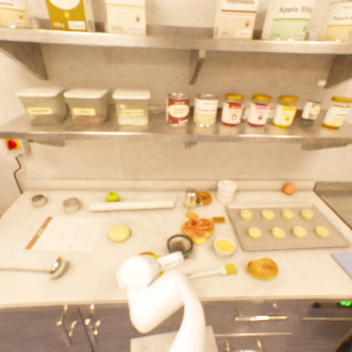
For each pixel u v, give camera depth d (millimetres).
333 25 831
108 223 1131
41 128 911
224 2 775
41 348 1046
